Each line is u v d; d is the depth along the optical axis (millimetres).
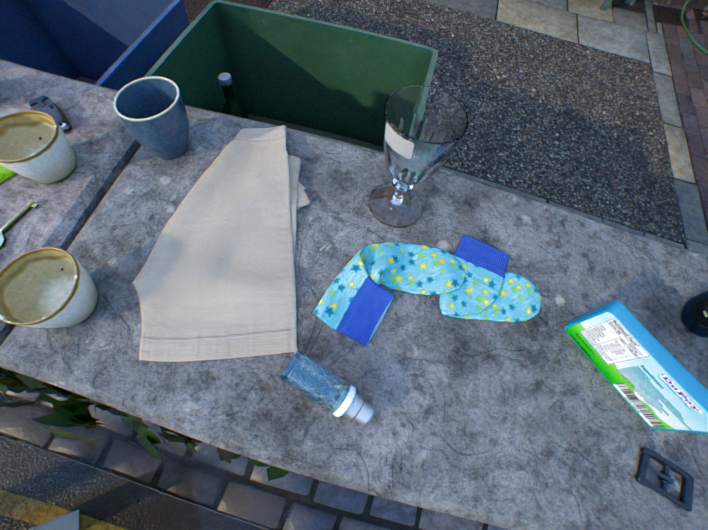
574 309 404
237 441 317
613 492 325
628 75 2225
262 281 372
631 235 459
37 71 491
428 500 314
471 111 1901
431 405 346
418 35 2167
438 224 433
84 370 328
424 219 434
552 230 448
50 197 405
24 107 459
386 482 315
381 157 469
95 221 398
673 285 431
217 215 398
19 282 319
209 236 385
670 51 2380
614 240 452
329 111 966
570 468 331
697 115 2105
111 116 465
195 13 2084
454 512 314
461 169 1715
